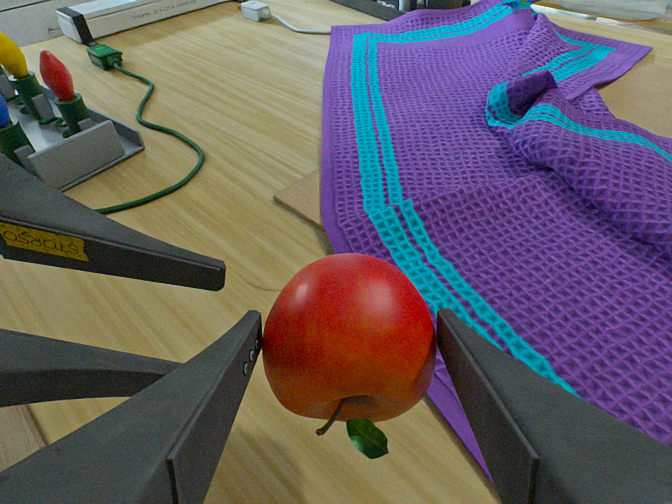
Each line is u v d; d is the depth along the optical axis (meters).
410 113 0.406
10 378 0.113
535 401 0.089
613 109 0.402
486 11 0.548
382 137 0.377
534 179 0.309
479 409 0.103
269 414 0.210
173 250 0.156
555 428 0.079
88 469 0.071
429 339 0.139
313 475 0.190
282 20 0.615
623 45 0.515
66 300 0.267
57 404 0.218
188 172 0.362
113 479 0.068
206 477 0.092
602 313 0.236
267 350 0.139
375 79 0.473
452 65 0.492
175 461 0.076
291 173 0.356
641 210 0.269
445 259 0.270
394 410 0.141
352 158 0.355
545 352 0.220
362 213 0.293
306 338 0.127
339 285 0.134
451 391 0.212
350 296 0.131
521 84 0.364
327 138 0.386
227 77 0.499
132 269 0.159
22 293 0.272
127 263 0.157
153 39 0.601
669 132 0.370
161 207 0.330
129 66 0.534
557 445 0.075
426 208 0.287
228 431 0.109
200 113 0.438
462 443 0.197
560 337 0.226
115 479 0.068
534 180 0.309
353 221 0.290
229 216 0.319
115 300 0.265
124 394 0.128
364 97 0.443
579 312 0.237
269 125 0.415
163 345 0.241
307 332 0.127
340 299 0.130
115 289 0.272
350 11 0.658
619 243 0.274
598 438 0.076
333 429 0.204
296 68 0.510
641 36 0.542
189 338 0.243
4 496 0.065
